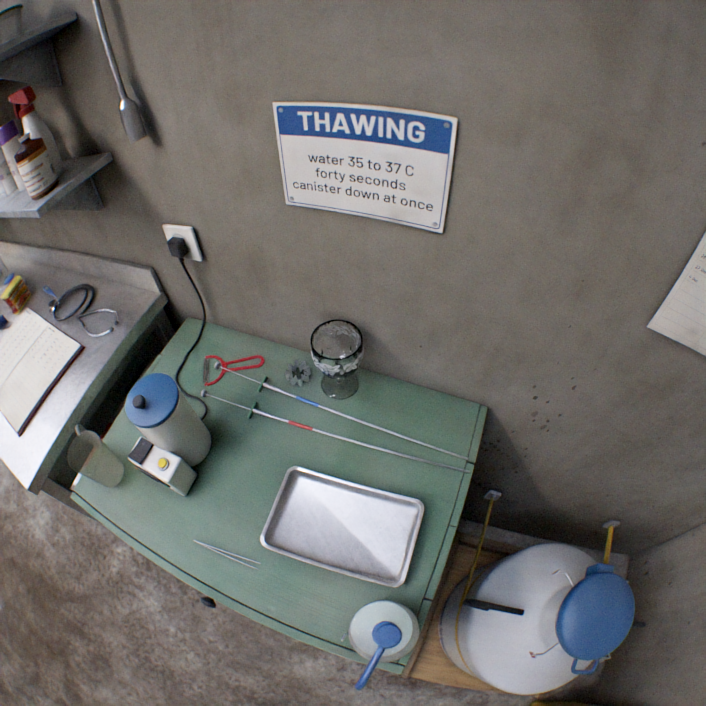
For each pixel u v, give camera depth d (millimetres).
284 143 461
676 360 466
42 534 1281
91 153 575
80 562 1233
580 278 457
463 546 1284
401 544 605
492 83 310
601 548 1214
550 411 701
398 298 631
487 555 1255
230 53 363
